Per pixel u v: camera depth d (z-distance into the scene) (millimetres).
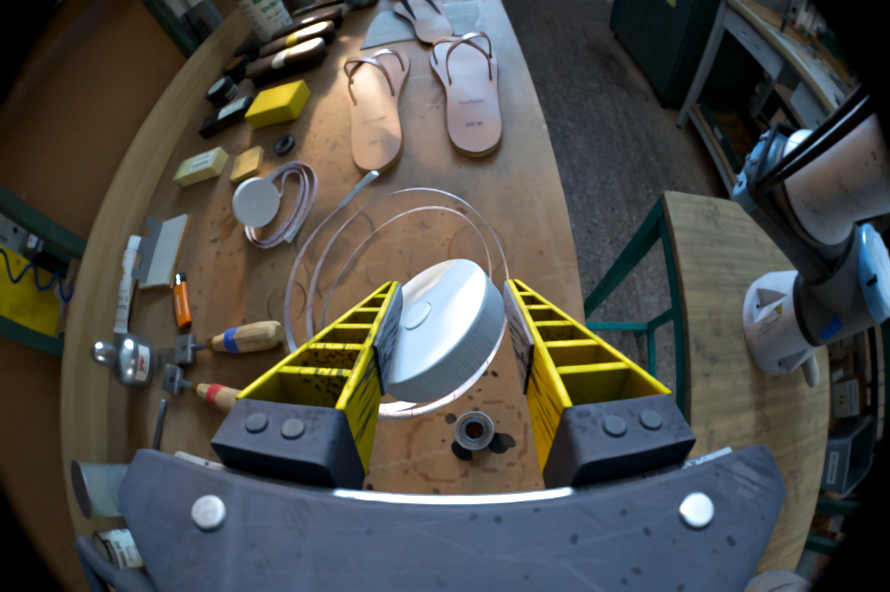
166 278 358
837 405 440
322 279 317
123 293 363
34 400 208
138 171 413
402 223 320
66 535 163
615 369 62
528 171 314
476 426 250
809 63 305
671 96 1246
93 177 354
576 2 1851
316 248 330
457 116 345
